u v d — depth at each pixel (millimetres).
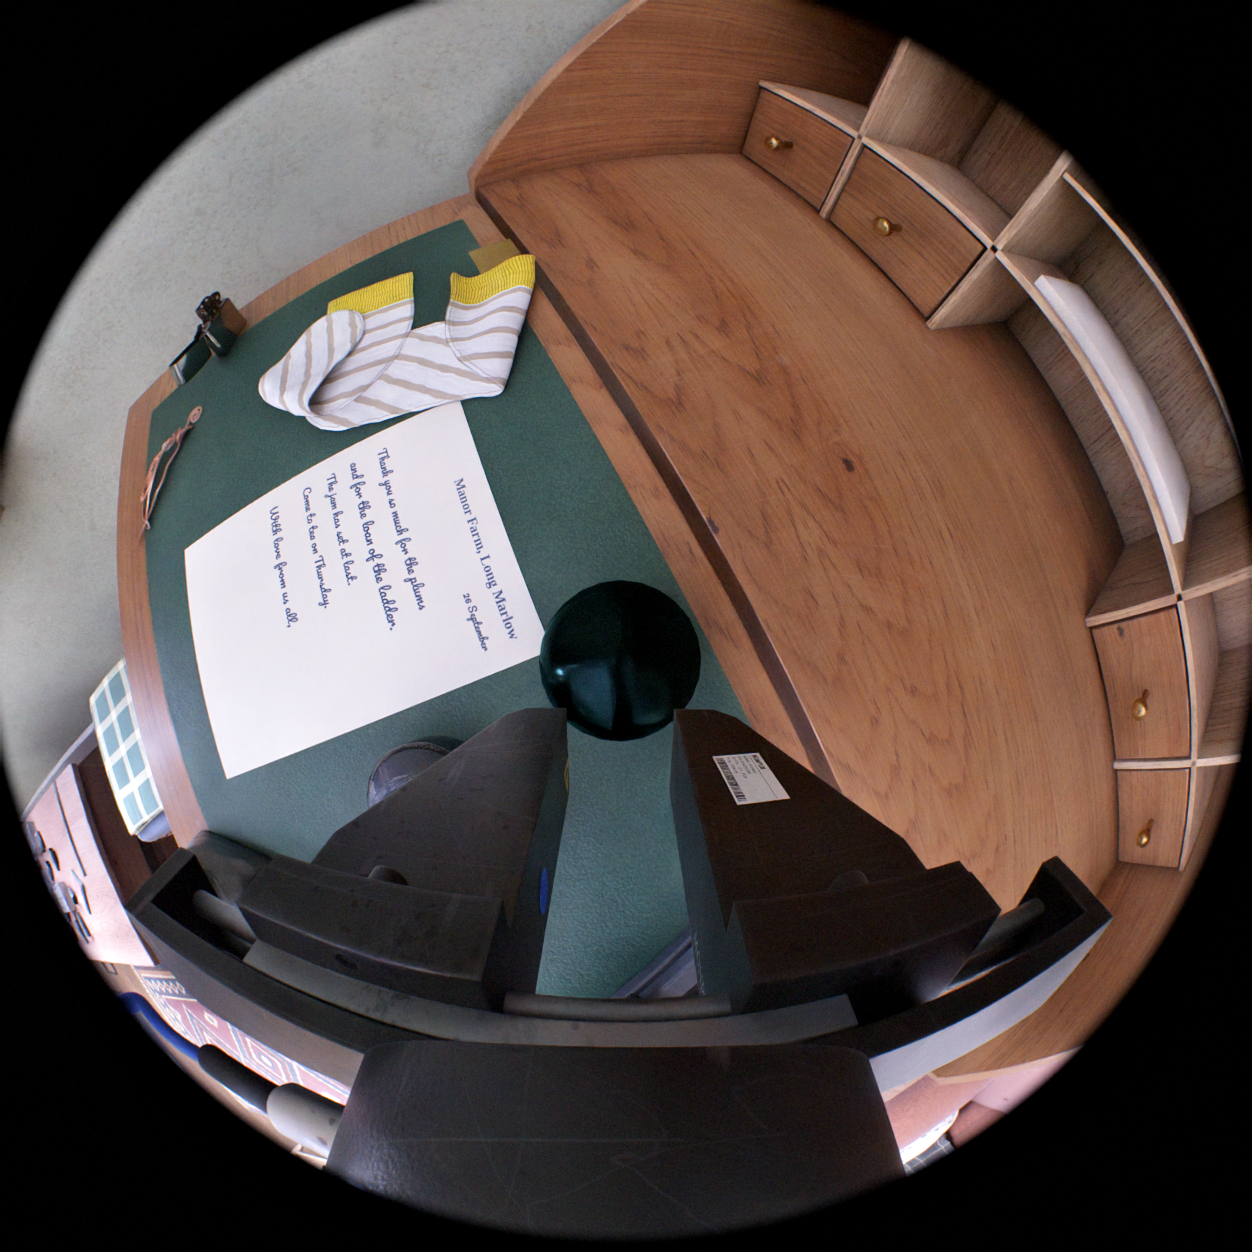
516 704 210
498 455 231
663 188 292
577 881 197
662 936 193
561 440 234
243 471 221
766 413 248
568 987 184
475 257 259
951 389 272
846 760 215
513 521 225
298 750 197
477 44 151
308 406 220
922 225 221
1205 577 113
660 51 171
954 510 249
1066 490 271
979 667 231
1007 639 237
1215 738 104
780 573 230
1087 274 171
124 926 318
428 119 225
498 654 213
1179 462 156
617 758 209
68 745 624
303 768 196
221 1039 578
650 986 167
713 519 233
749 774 87
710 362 252
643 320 255
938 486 251
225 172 142
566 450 234
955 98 114
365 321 242
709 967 55
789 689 225
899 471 250
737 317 262
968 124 145
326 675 205
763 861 62
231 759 191
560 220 272
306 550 215
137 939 320
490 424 234
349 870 55
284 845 186
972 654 232
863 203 254
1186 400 125
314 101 133
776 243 285
